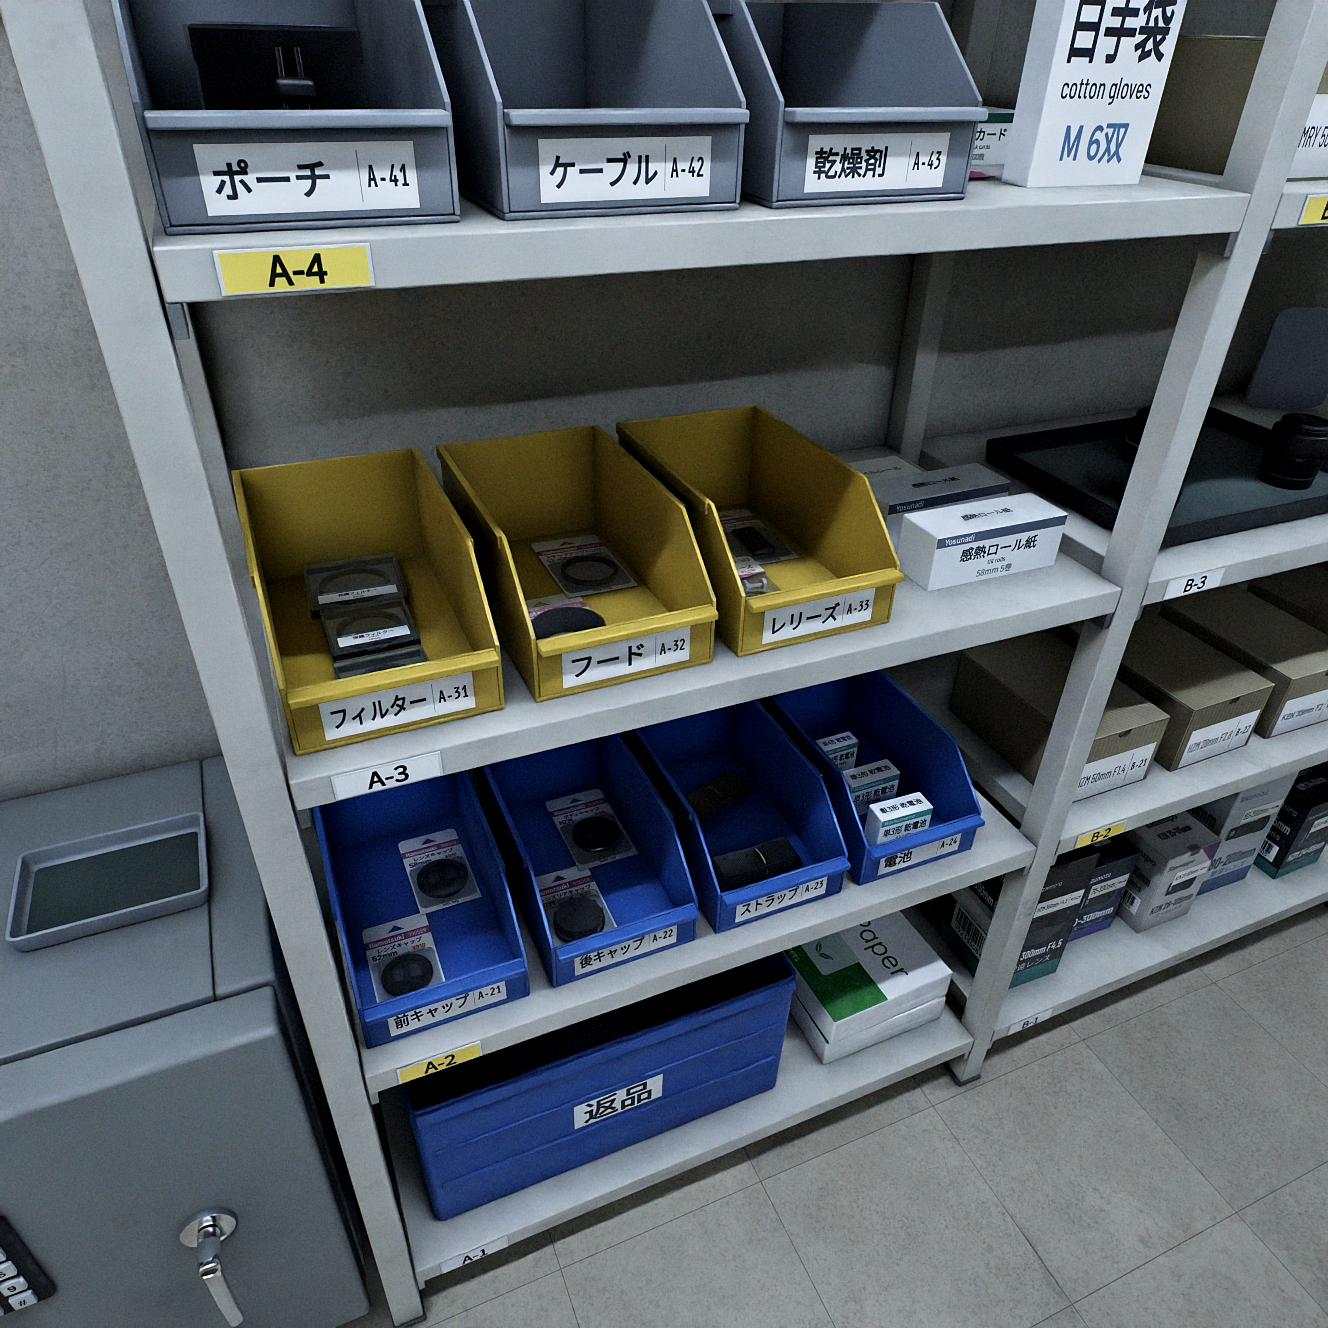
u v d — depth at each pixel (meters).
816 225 0.669
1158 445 0.948
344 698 0.748
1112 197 0.772
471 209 0.649
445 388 1.075
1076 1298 1.274
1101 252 1.342
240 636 0.657
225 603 0.641
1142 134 0.820
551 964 1.017
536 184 0.610
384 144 0.566
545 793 1.286
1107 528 1.147
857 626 0.937
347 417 1.049
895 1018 1.430
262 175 0.549
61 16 0.459
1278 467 1.239
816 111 0.643
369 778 0.759
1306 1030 1.628
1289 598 1.576
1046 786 1.198
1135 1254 1.322
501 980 0.977
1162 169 0.942
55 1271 0.928
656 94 0.742
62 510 0.984
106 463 0.977
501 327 1.065
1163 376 0.927
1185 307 0.891
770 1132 1.351
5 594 1.004
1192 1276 1.300
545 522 1.074
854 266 1.199
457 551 0.848
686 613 0.837
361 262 0.565
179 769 1.170
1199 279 0.872
